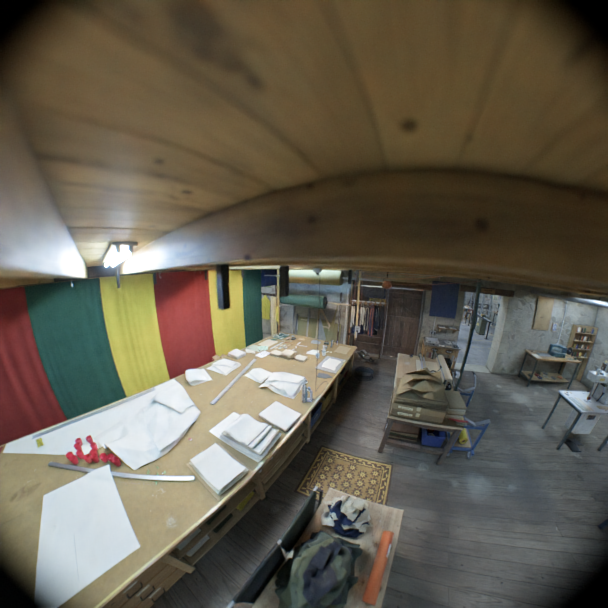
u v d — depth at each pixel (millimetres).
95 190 242
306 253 444
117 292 2424
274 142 246
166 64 68
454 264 314
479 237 252
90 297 1982
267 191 459
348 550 538
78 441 849
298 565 468
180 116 148
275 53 85
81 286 1819
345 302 5774
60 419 1261
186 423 1706
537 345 2807
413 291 4887
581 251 124
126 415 1581
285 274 1191
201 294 4119
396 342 5326
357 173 347
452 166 239
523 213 190
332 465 2038
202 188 395
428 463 1786
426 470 1682
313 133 224
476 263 263
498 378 3327
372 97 137
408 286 4749
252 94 139
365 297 5361
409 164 275
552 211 150
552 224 156
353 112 170
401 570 565
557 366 2370
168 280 3343
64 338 1561
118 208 383
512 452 1340
